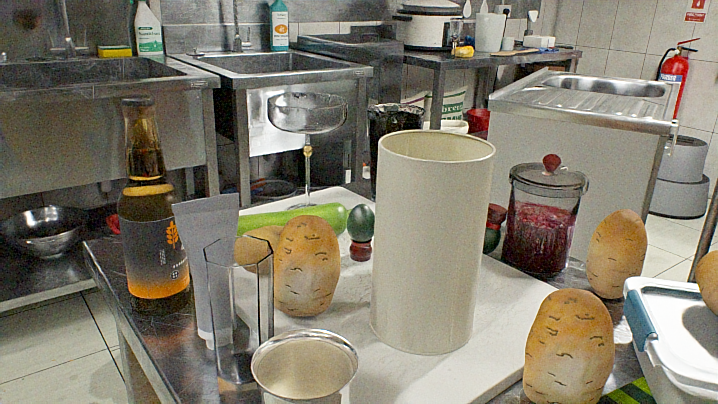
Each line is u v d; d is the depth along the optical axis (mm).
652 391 462
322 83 2124
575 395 415
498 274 626
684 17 3250
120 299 581
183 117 1838
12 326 1929
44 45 2103
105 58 2137
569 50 3043
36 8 2050
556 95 1812
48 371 1719
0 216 2211
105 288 622
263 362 377
